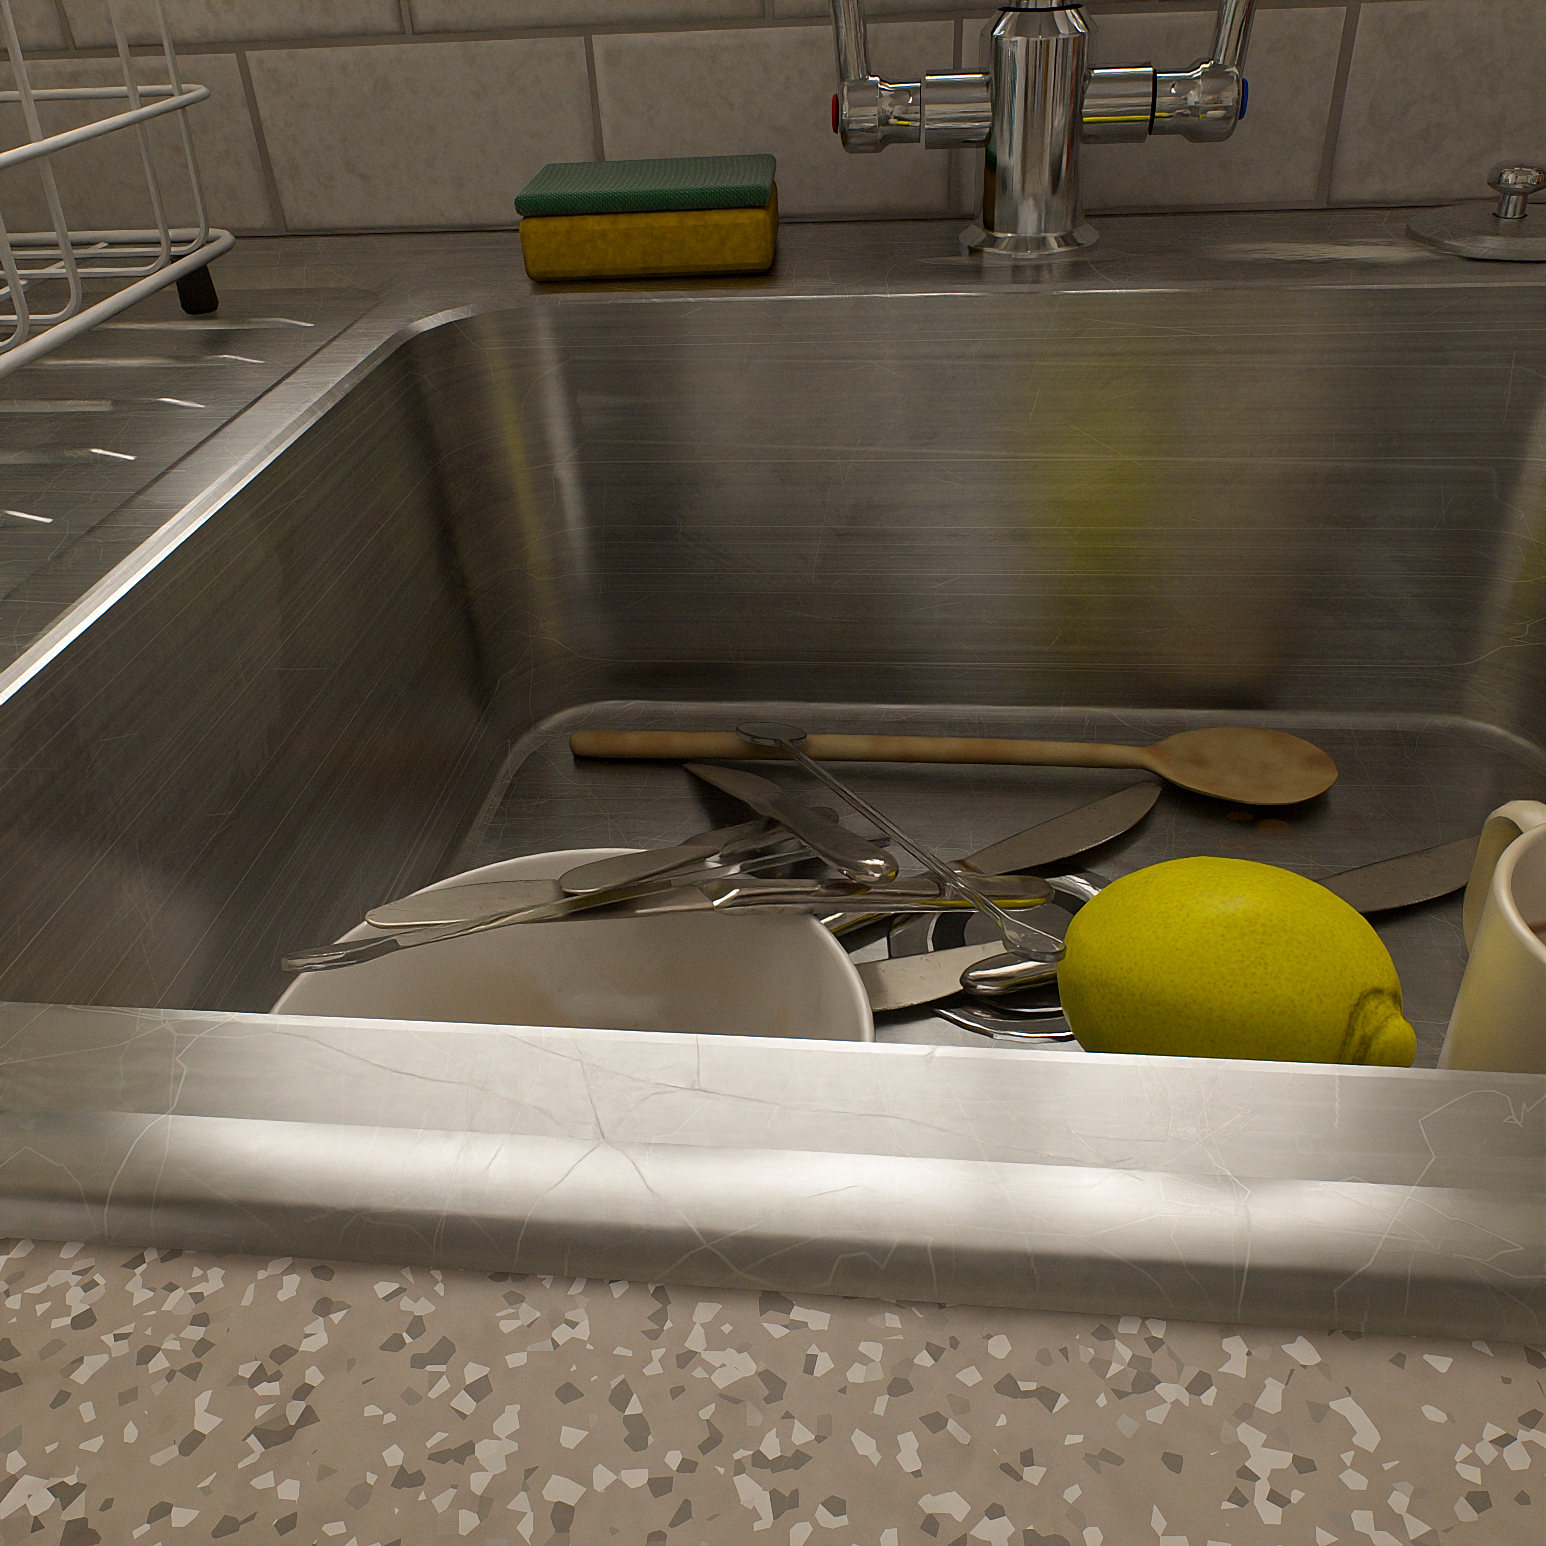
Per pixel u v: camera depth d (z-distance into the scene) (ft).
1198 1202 0.512
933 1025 1.386
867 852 1.191
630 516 1.790
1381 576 1.713
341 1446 0.462
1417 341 1.570
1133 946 1.168
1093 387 1.639
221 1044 0.614
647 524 1.793
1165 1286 0.486
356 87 1.911
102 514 1.199
